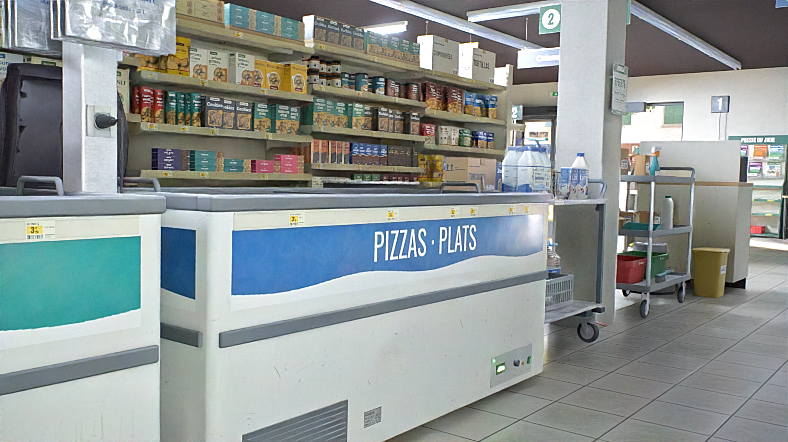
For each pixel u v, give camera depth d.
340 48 5.180
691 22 9.258
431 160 6.339
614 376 3.357
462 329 2.642
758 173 12.775
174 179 4.682
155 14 1.871
